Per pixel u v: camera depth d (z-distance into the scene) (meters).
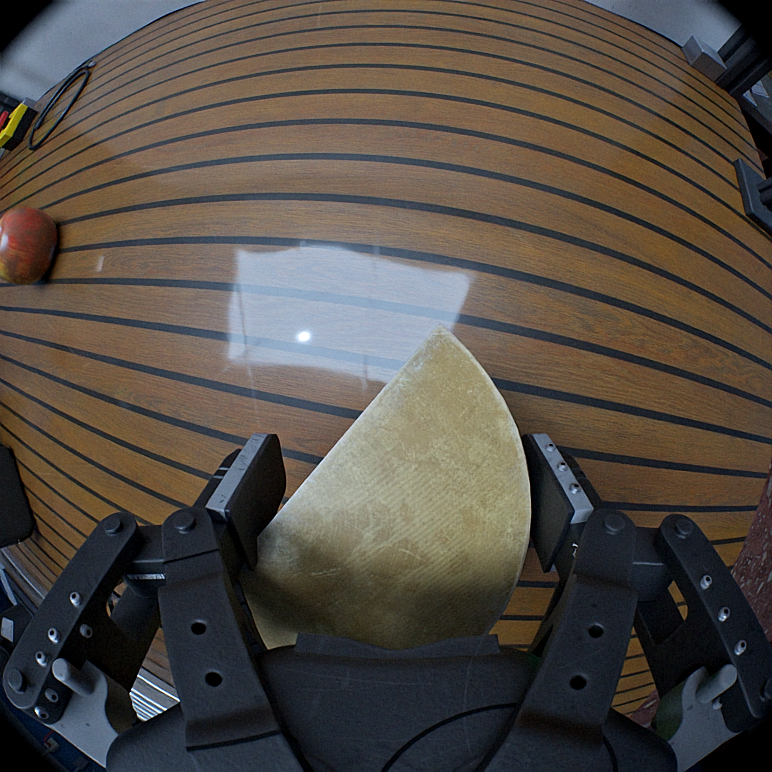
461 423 0.088
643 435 0.174
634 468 0.175
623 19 0.137
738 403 0.162
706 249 0.158
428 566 0.081
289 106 0.183
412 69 0.172
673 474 0.172
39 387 0.224
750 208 0.138
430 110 0.174
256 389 0.196
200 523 0.063
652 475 0.174
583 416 0.178
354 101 0.178
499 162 0.173
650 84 0.148
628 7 0.118
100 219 0.204
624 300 0.170
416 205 0.180
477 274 0.179
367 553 0.082
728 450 0.165
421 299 0.183
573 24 0.150
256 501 0.085
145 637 0.051
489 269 0.178
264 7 0.177
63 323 0.215
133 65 0.195
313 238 0.187
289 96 0.182
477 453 0.087
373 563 0.081
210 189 0.192
